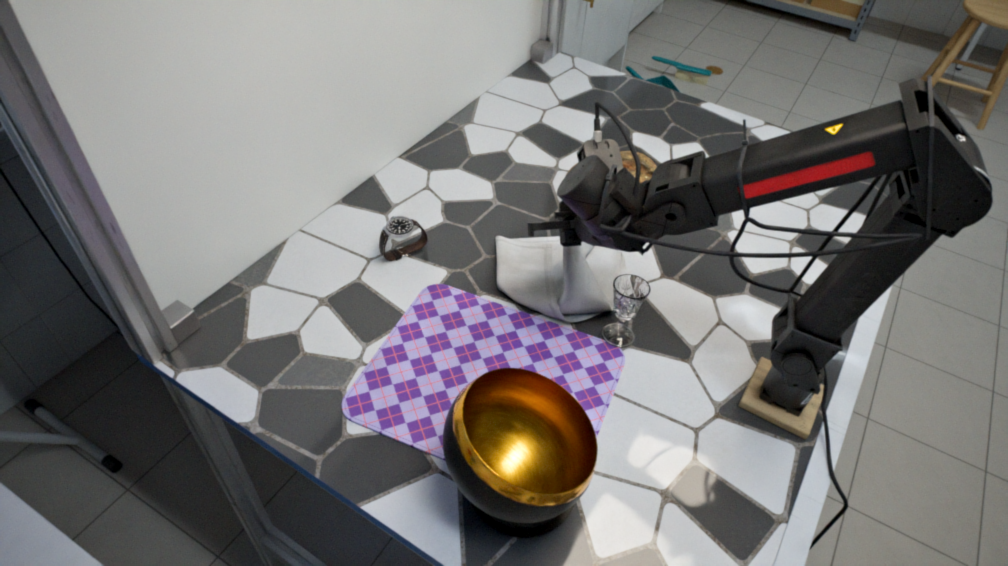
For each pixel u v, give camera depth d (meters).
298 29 0.903
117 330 1.905
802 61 3.295
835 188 1.240
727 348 0.956
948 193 0.587
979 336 2.072
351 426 0.834
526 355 0.922
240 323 0.939
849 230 1.156
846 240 1.137
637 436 0.846
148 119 0.768
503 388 0.783
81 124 0.704
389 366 0.896
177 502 1.563
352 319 0.955
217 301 0.965
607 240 0.765
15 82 0.597
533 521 0.671
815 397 0.887
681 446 0.840
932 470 1.733
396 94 1.150
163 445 1.663
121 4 0.687
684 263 1.075
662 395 0.893
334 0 0.936
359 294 0.990
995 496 1.690
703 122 1.375
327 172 1.081
